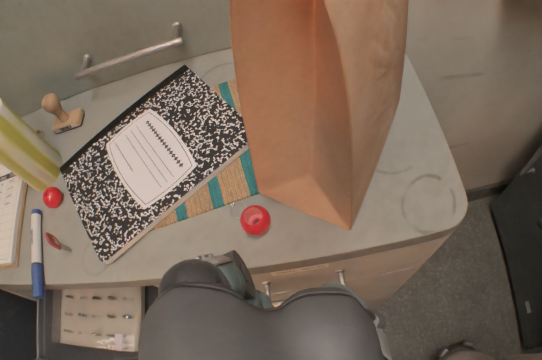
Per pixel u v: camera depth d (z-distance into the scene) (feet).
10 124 1.241
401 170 1.255
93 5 1.356
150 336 0.284
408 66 1.476
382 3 0.621
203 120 1.475
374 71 0.697
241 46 0.641
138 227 1.296
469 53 1.916
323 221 1.226
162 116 1.536
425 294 3.766
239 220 1.289
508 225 3.443
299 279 1.542
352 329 0.293
